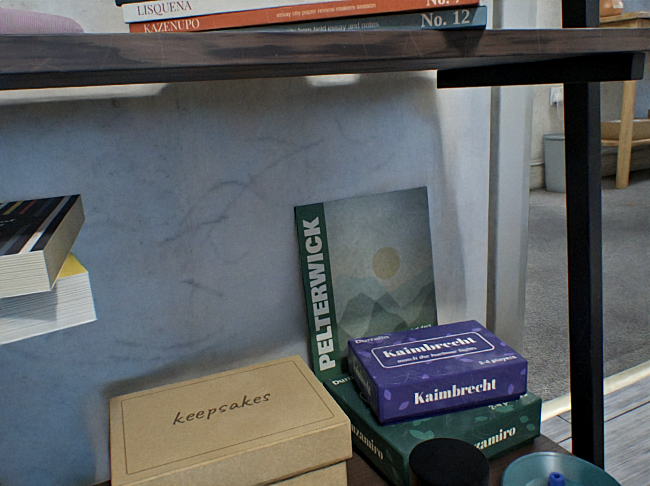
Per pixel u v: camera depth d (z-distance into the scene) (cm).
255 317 59.4
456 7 30.9
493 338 57.2
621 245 182.2
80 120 47.7
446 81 58.7
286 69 34.5
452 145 66.3
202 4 34.3
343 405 55.6
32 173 47.0
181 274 54.7
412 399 50.2
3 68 22.7
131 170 50.5
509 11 63.7
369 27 32.4
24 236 30.6
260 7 33.4
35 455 52.1
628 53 40.4
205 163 53.4
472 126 67.0
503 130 67.1
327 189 60.0
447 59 33.9
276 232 58.3
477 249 71.7
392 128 62.0
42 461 52.5
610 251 176.8
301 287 61.1
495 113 67.1
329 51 29.0
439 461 39.4
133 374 54.7
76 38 23.7
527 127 69.2
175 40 25.5
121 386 54.4
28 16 35.3
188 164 52.7
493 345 55.7
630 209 228.9
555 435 88.1
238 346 59.2
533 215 228.5
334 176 60.0
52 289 29.9
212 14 34.4
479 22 30.9
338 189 60.6
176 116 51.3
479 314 74.3
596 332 49.5
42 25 36.0
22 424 50.9
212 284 56.4
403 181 64.2
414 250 65.5
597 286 48.8
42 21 36.2
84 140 48.2
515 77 50.2
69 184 48.4
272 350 61.2
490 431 51.1
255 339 59.9
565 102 47.5
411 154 63.9
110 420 45.5
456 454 40.1
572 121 47.2
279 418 44.3
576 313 50.3
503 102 66.2
